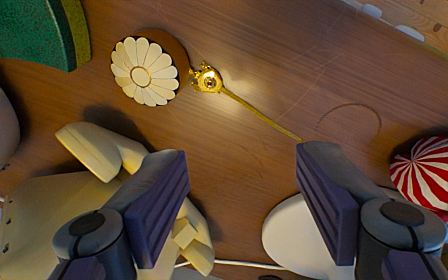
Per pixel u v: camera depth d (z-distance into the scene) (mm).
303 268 291
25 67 202
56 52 159
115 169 200
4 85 217
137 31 163
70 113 227
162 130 224
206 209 291
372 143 200
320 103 184
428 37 875
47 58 163
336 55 161
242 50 168
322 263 256
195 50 173
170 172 68
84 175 247
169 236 246
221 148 227
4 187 327
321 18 149
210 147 228
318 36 156
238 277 397
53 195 221
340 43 156
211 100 196
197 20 160
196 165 246
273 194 257
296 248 266
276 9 149
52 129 244
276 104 190
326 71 169
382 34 150
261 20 155
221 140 221
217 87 184
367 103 179
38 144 261
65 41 155
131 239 51
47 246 163
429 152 167
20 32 154
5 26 153
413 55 154
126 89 170
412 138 192
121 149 206
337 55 161
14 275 149
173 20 162
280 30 157
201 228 280
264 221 281
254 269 371
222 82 182
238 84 184
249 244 327
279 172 236
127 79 162
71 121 233
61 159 272
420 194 170
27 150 270
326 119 192
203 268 270
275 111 194
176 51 161
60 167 281
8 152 230
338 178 54
